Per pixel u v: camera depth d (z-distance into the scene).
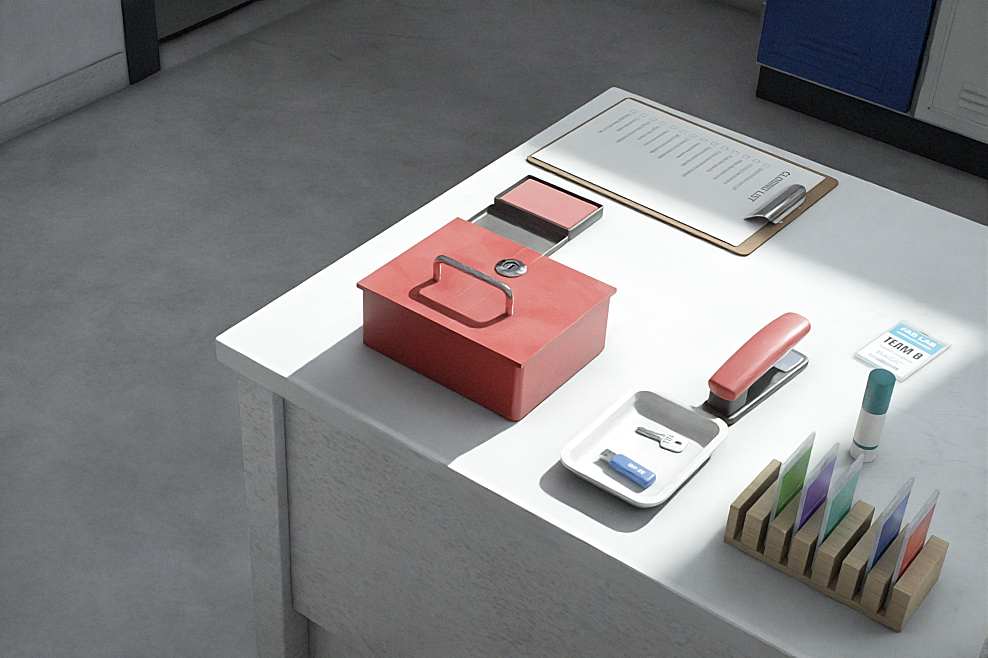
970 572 1.315
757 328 1.595
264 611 1.771
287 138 3.359
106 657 2.138
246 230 3.049
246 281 2.904
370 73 3.633
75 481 2.429
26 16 3.206
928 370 1.549
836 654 1.232
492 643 1.544
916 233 1.763
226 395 2.623
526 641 1.506
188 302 2.839
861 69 3.367
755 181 1.834
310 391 1.474
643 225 1.749
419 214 1.745
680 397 1.494
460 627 1.566
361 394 1.473
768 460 1.423
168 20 3.681
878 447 1.446
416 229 1.719
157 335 2.752
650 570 1.299
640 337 1.572
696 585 1.287
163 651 2.152
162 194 3.144
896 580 1.245
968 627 1.263
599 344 1.531
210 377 2.661
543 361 1.440
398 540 1.562
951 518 1.370
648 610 1.368
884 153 3.435
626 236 1.728
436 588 1.560
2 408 2.566
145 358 2.695
